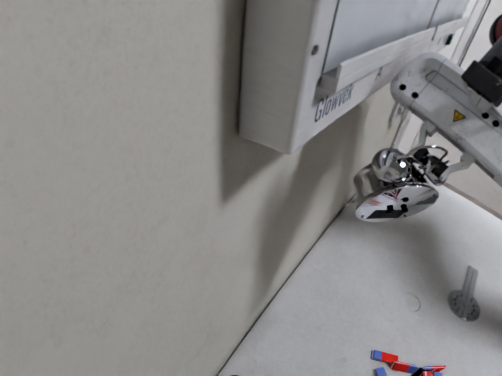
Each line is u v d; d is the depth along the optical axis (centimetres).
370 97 54.5
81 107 13.3
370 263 83.7
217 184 30.7
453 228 95.7
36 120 11.5
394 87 32.7
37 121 11.6
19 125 10.9
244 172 33.9
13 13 7.1
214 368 63.3
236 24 18.0
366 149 76.1
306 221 66.4
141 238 25.2
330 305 76.8
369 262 83.8
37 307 18.6
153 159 21.0
